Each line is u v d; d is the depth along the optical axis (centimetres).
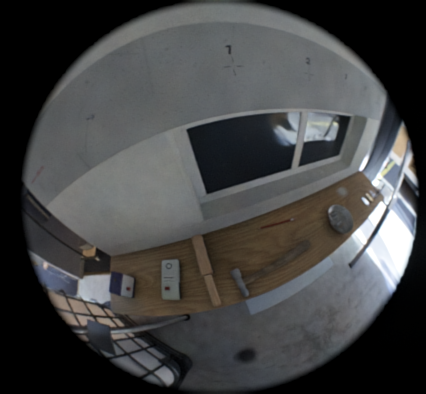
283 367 39.4
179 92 18.2
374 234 59.3
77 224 30.2
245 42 12.6
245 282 37.6
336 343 36.8
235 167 45.3
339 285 79.5
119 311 32.1
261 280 38.7
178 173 30.9
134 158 24.5
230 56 14.8
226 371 46.8
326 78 18.1
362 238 99.9
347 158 52.9
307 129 39.9
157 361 39.2
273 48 13.6
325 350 36.8
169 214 40.2
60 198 21.2
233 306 95.2
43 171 13.6
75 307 38.3
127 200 31.5
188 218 44.2
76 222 29.4
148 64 12.5
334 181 58.2
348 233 40.2
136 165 25.8
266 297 95.5
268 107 24.1
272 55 14.9
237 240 50.2
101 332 14.5
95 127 16.3
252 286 37.9
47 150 11.9
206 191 49.8
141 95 16.3
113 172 24.6
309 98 23.0
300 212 52.9
